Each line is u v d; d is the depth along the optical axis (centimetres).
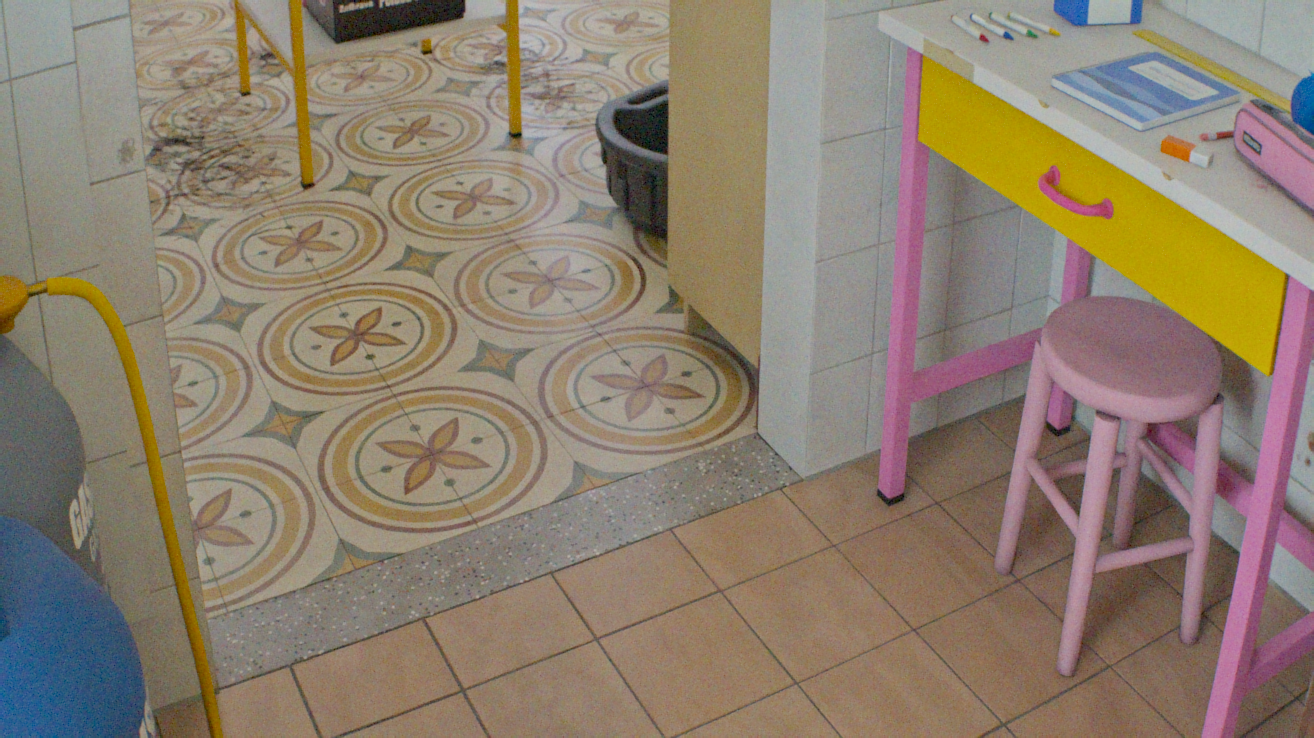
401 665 191.0
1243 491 191.6
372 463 229.0
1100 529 181.2
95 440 164.6
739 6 223.1
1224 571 206.5
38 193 150.8
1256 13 186.8
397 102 355.8
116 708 108.0
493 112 349.6
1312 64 179.4
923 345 228.9
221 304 271.7
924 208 202.7
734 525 216.6
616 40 392.5
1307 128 156.3
